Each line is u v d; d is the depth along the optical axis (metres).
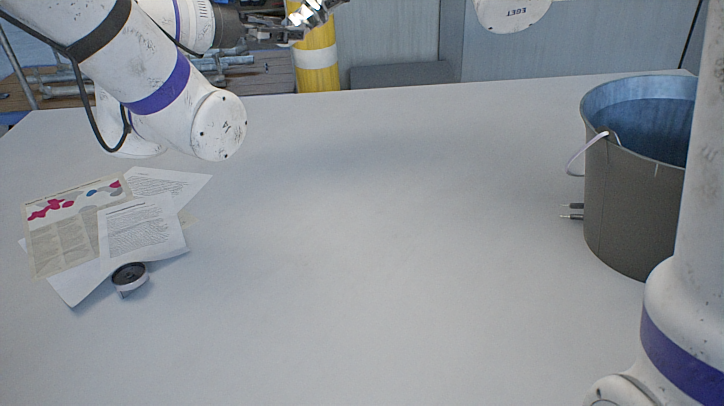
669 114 0.873
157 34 0.582
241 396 0.674
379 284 0.827
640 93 0.864
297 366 0.707
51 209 1.057
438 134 1.223
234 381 0.693
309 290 0.825
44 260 0.924
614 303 0.765
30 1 0.471
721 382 0.269
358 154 1.168
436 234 0.921
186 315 0.797
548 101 1.333
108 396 0.686
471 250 0.880
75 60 0.526
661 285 0.321
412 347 0.722
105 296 0.841
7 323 0.805
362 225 0.955
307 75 1.586
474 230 0.923
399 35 2.005
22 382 0.712
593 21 1.999
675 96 0.859
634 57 2.091
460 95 1.395
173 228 0.977
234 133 0.704
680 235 0.306
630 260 0.781
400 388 0.669
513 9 0.671
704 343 0.274
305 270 0.864
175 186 1.102
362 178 1.086
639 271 0.783
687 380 0.288
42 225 1.013
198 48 0.785
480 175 1.068
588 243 0.864
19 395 0.695
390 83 1.891
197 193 1.076
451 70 1.962
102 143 0.594
